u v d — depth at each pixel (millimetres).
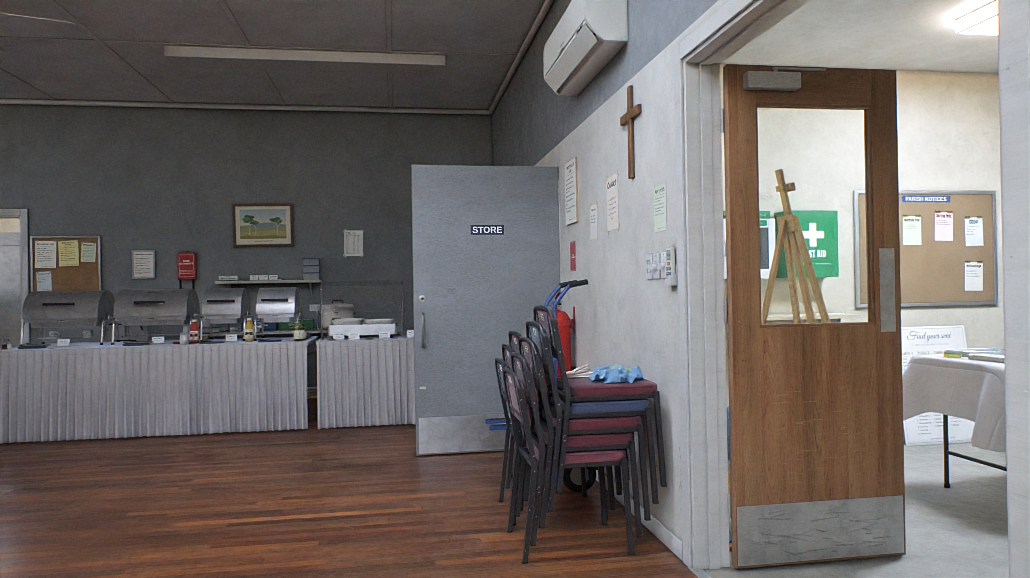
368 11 5530
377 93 7827
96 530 3569
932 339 5263
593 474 4085
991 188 5375
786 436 2959
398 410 6219
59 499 4127
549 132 5522
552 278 5214
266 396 6026
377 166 8436
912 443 5103
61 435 5761
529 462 3172
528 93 6342
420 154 8518
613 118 3921
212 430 5953
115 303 6161
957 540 3223
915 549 3124
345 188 8375
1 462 5080
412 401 6224
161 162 8052
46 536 3493
